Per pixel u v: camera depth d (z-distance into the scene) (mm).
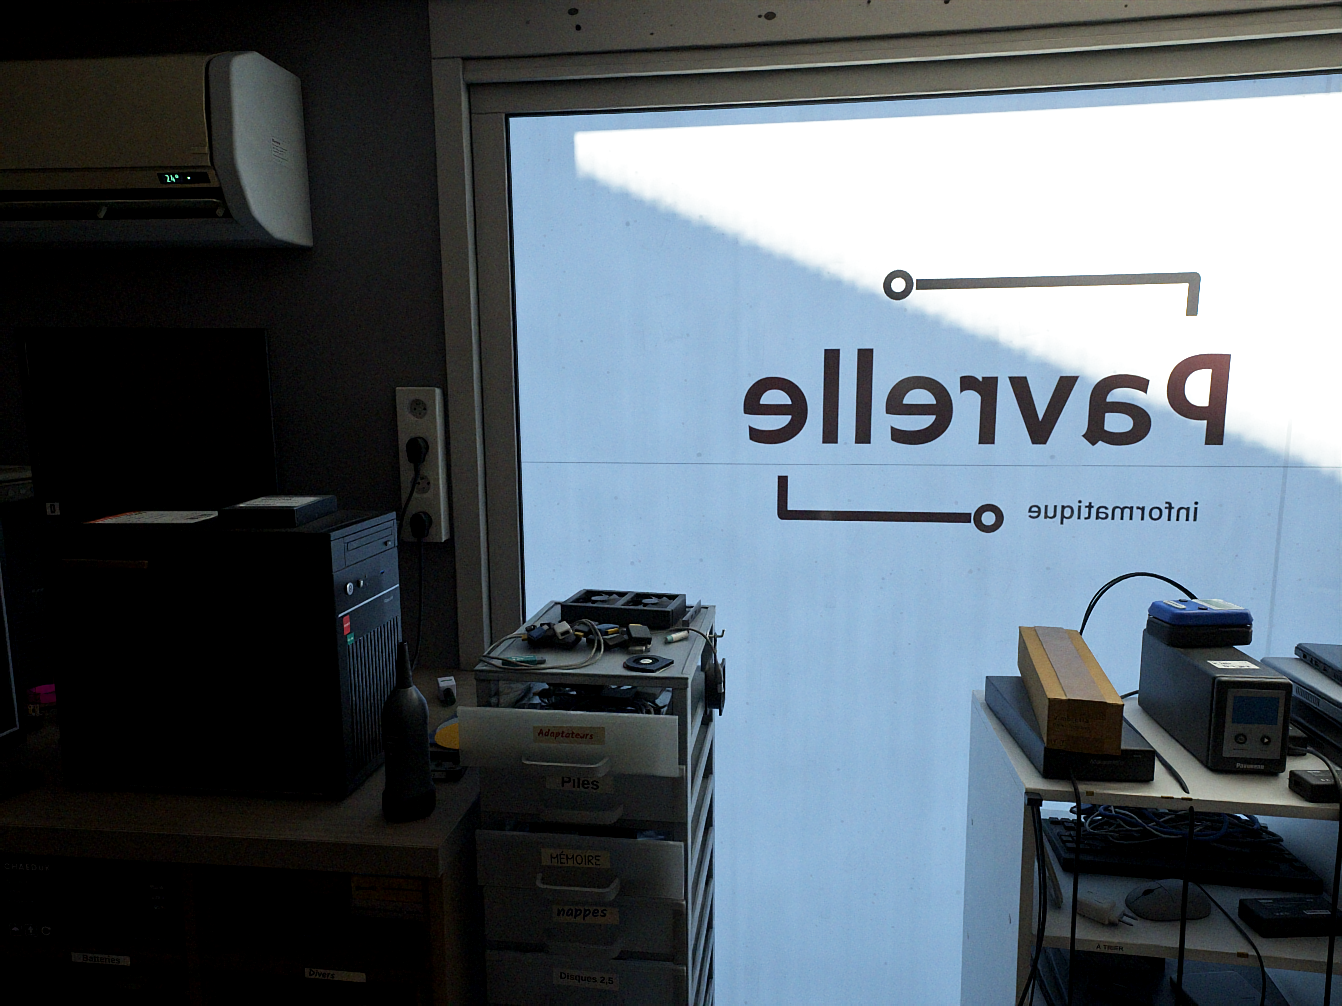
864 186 1583
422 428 1677
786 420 1661
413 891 1298
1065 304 1568
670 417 1689
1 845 1187
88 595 1223
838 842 1771
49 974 1399
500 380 1705
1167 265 1538
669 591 1740
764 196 1607
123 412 1576
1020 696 1448
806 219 1604
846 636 1707
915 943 1781
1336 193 1490
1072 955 1248
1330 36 1445
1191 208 1521
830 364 1636
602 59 1574
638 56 1566
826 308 1622
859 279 1607
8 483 1650
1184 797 1213
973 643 1677
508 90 1623
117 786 1261
